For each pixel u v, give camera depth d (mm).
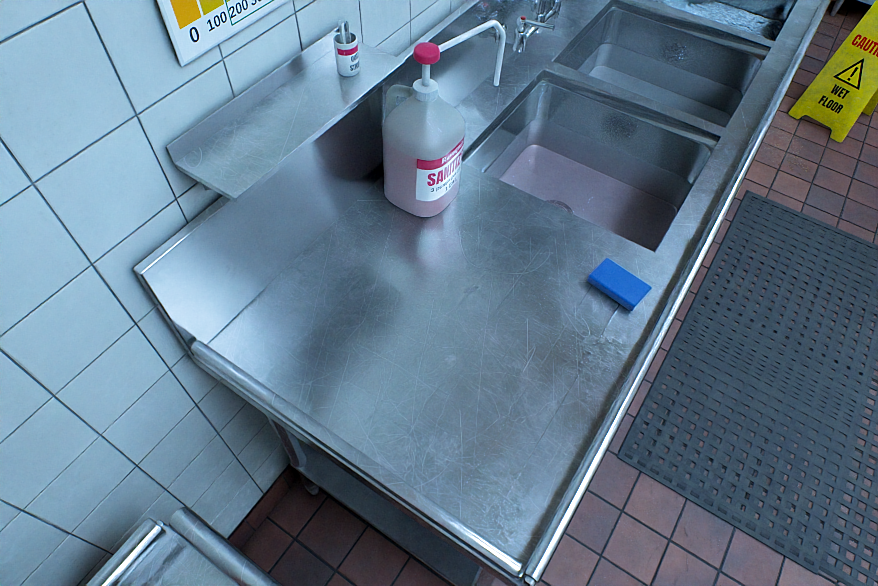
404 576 1681
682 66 1874
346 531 1751
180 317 966
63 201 717
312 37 957
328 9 958
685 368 2092
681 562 1715
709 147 1475
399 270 1174
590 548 1738
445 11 1272
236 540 1651
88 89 676
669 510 1803
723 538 1756
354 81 944
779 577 1694
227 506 1516
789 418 1990
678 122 1479
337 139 1109
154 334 973
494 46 1505
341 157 1150
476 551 835
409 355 1061
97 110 699
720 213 1224
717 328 2195
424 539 1478
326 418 986
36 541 959
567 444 968
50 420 865
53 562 1021
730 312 2239
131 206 810
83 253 782
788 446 1925
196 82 803
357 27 1044
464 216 1263
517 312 1120
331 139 1092
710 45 1779
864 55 2651
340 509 1789
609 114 1578
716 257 2399
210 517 1462
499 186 1319
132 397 999
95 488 1027
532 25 1431
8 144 628
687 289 1112
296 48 938
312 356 1055
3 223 664
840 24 3525
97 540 1103
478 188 1314
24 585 983
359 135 1167
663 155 1570
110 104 709
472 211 1272
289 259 1165
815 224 2520
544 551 829
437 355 1062
